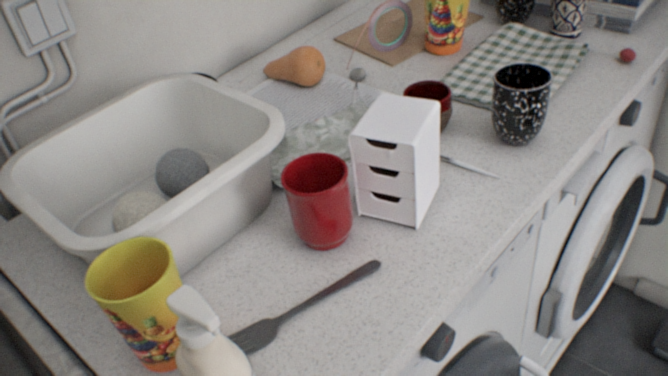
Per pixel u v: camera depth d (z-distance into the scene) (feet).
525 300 3.362
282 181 2.109
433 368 2.587
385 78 3.217
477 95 2.911
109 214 2.590
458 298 2.095
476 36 3.447
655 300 5.287
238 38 3.493
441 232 2.266
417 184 2.152
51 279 2.342
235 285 2.191
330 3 3.980
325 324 2.002
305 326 2.007
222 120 2.626
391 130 2.097
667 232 4.845
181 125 2.800
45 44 2.624
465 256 2.158
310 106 3.094
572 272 3.526
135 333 1.769
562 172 2.473
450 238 2.236
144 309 1.701
